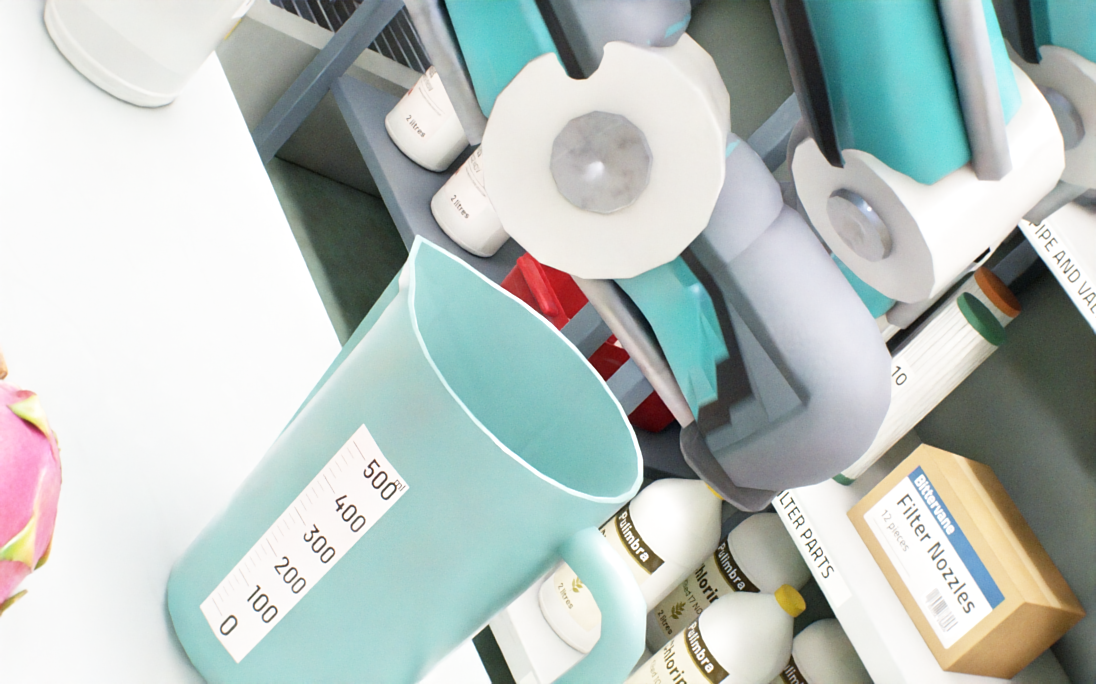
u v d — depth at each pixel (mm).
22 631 558
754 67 2927
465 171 2696
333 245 2975
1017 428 2488
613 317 98
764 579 2475
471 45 92
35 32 815
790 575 2475
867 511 2176
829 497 2194
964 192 99
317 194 3058
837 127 98
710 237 92
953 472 2154
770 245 93
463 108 96
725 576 2495
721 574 2499
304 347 792
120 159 792
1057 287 2497
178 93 870
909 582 2123
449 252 2676
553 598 2420
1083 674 2338
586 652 2425
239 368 746
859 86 95
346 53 2806
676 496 2355
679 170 90
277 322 791
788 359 93
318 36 2944
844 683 2378
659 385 98
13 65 783
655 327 95
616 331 98
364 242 3056
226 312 768
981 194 99
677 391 98
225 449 701
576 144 90
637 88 90
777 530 2484
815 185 104
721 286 92
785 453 94
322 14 3055
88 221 742
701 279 93
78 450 639
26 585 573
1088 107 105
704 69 95
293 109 2845
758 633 2258
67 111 788
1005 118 98
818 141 99
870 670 2026
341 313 2843
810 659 2390
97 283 717
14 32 802
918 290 102
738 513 2695
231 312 771
